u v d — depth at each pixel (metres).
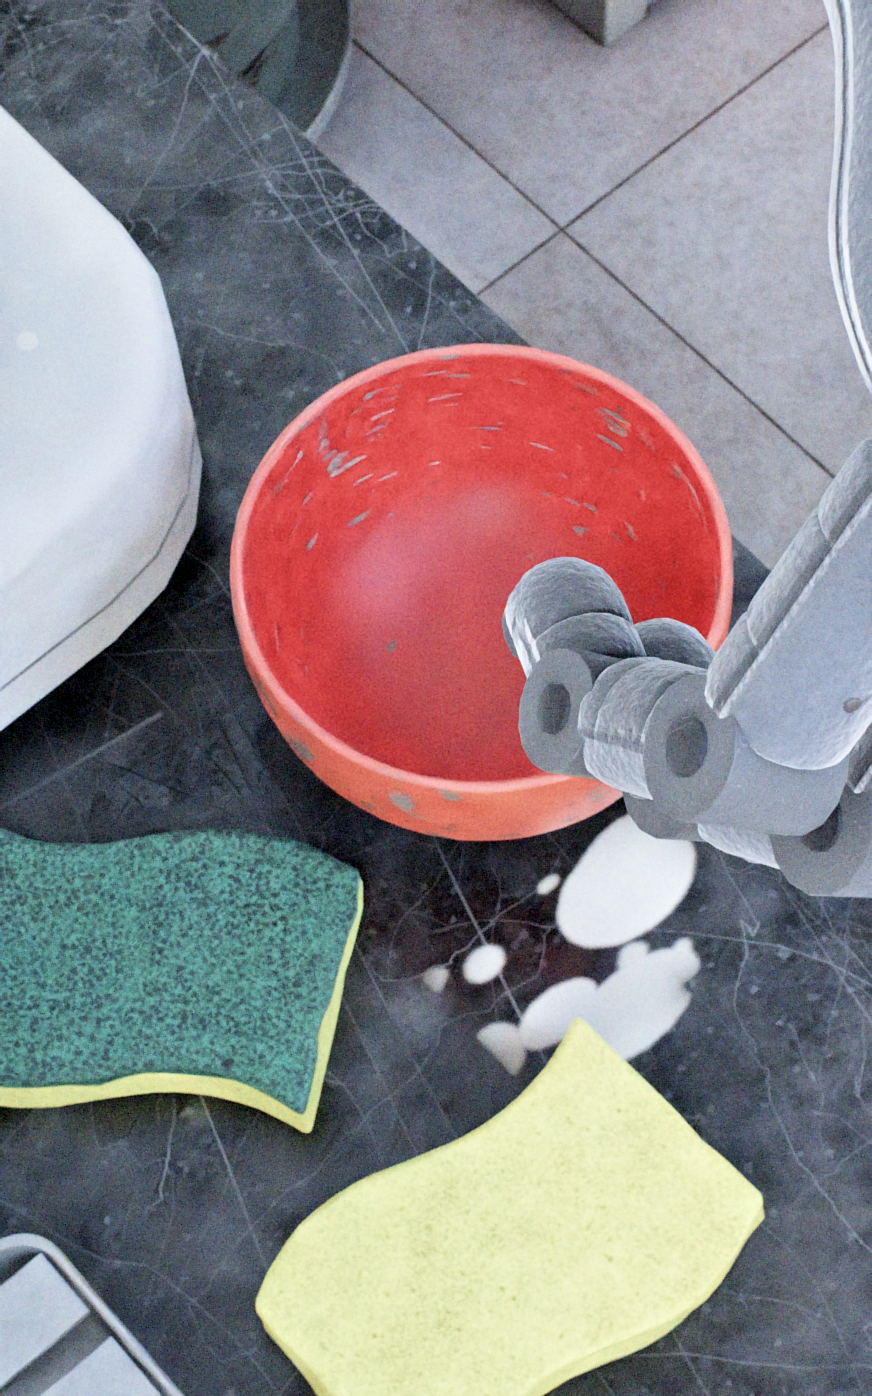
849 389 1.722
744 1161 0.674
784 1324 0.657
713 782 0.297
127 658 0.736
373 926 0.703
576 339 1.743
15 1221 0.674
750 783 0.296
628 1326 0.631
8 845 0.686
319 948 0.672
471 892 0.706
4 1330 0.641
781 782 0.299
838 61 0.290
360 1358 0.630
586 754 0.319
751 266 1.762
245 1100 0.677
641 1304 0.633
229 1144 0.680
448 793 0.629
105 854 0.684
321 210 0.793
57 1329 0.640
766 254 1.765
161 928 0.675
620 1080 0.655
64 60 0.818
